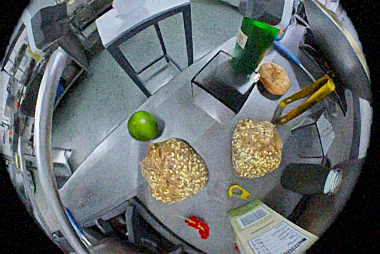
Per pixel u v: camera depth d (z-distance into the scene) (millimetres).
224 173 180
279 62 245
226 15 1575
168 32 1476
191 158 168
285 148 177
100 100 1209
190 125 214
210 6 1725
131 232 119
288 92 215
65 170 782
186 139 206
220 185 173
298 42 275
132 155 203
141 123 164
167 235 133
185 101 229
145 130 165
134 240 111
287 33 293
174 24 1541
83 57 1259
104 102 1193
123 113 1122
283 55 253
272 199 144
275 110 206
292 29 307
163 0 401
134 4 371
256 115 207
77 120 1160
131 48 1442
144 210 157
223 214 151
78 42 1301
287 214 116
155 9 366
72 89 1365
